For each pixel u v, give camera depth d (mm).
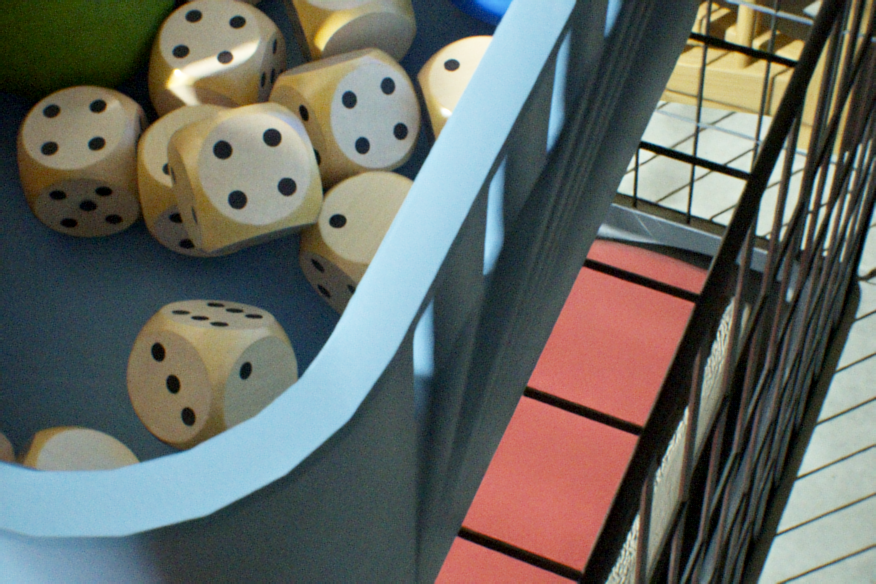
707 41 478
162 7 446
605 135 382
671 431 1038
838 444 1081
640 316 1072
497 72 258
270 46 445
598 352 1062
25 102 473
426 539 352
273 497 241
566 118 321
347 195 412
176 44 441
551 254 371
